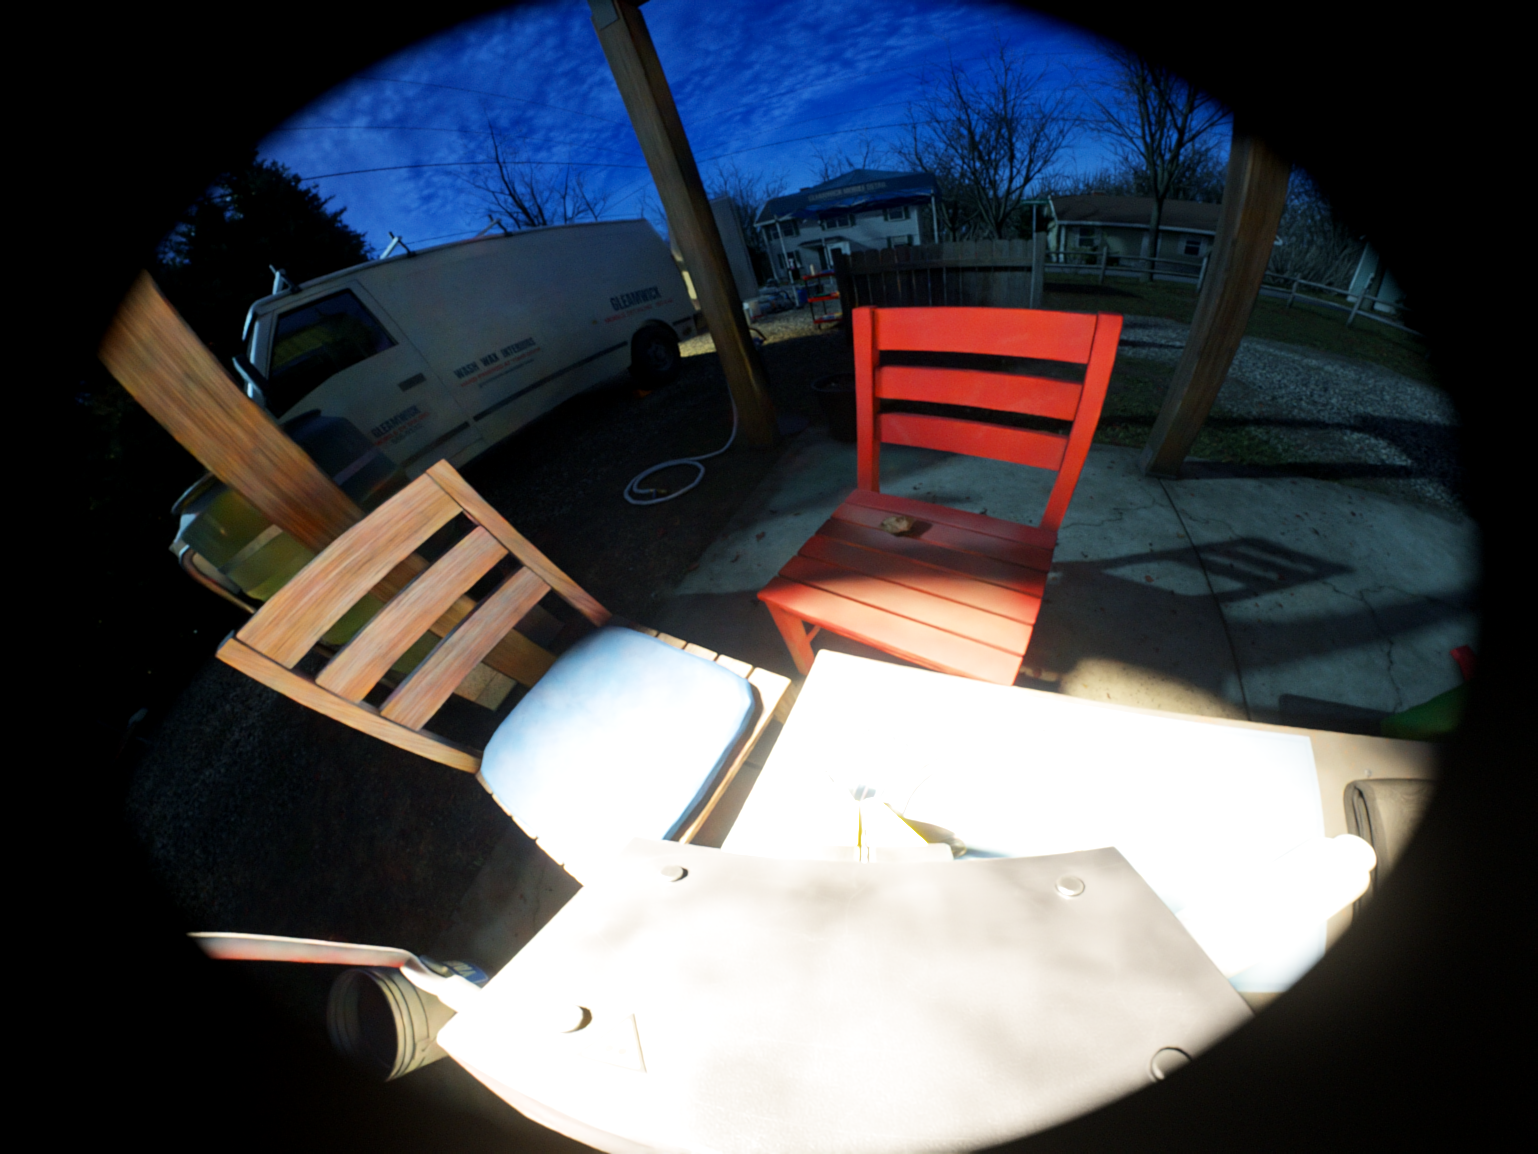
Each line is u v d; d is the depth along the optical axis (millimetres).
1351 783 136
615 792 430
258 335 971
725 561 1425
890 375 657
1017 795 269
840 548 741
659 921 58
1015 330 474
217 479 402
